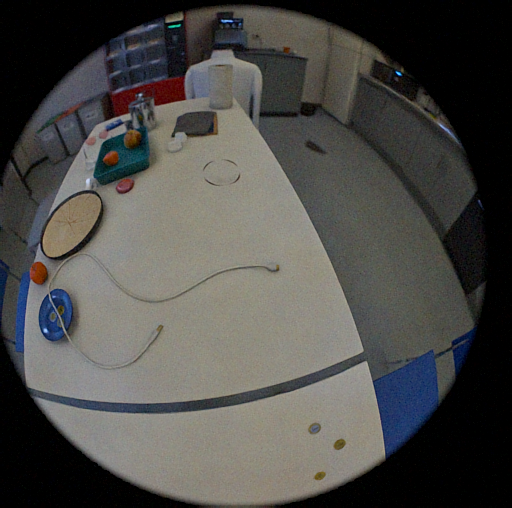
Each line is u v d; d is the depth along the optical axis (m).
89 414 0.286
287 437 0.293
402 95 1.315
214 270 0.468
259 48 1.908
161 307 0.423
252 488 0.229
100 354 0.361
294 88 2.069
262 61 1.729
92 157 0.734
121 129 0.855
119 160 0.691
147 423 0.298
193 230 0.522
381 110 1.710
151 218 0.542
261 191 0.593
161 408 0.891
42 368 0.316
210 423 0.309
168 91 1.933
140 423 0.296
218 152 0.694
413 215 1.620
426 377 0.532
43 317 0.370
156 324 0.404
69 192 0.621
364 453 0.248
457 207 1.149
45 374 0.310
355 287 1.254
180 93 1.997
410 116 1.343
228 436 0.296
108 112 2.053
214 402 0.928
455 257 1.309
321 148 2.060
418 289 1.231
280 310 0.424
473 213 0.956
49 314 0.387
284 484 0.231
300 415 0.315
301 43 1.838
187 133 0.748
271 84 2.003
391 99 1.477
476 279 0.988
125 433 0.279
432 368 0.547
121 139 0.739
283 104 2.256
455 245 1.243
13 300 1.102
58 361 0.335
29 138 1.787
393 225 1.535
